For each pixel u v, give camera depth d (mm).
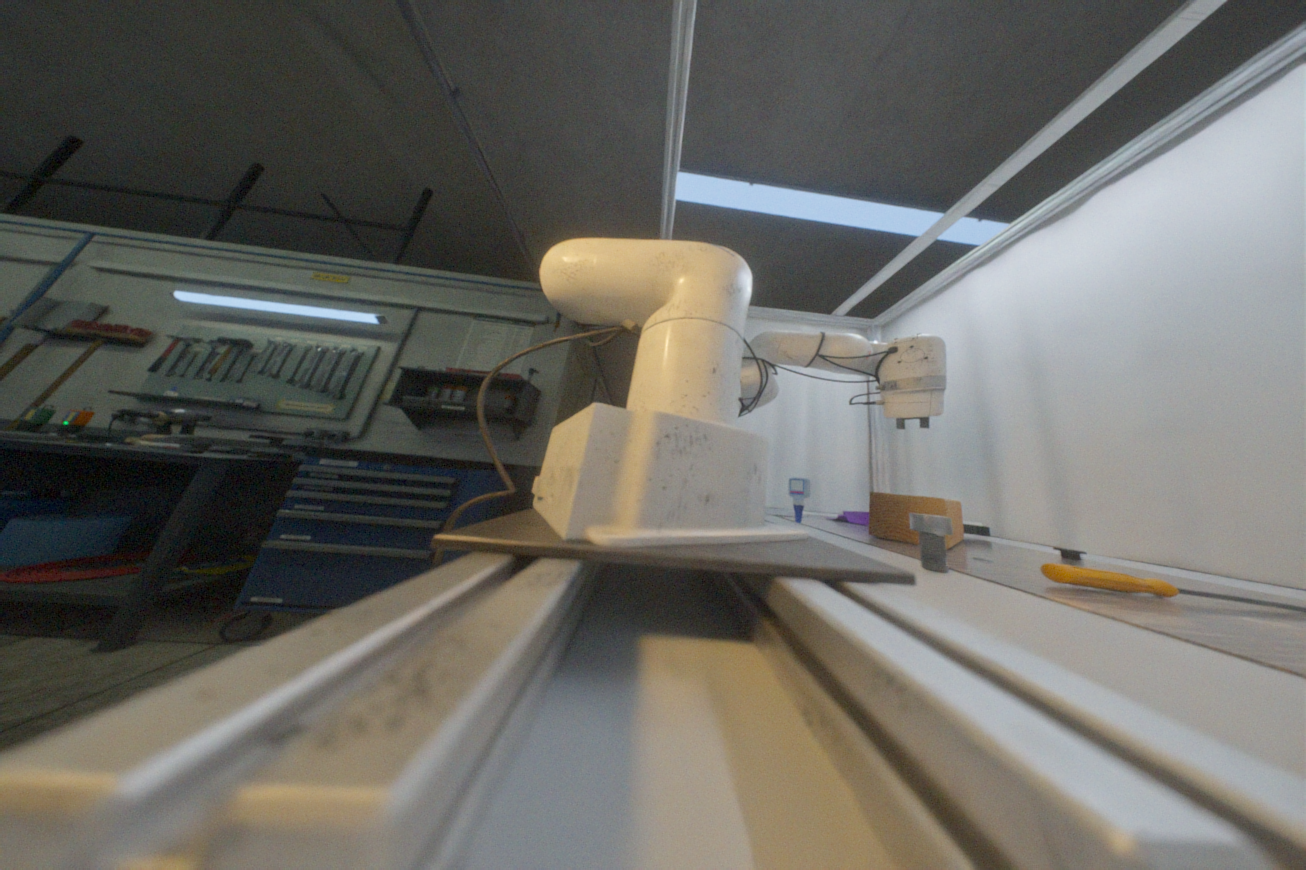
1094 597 217
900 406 434
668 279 204
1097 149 902
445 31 776
